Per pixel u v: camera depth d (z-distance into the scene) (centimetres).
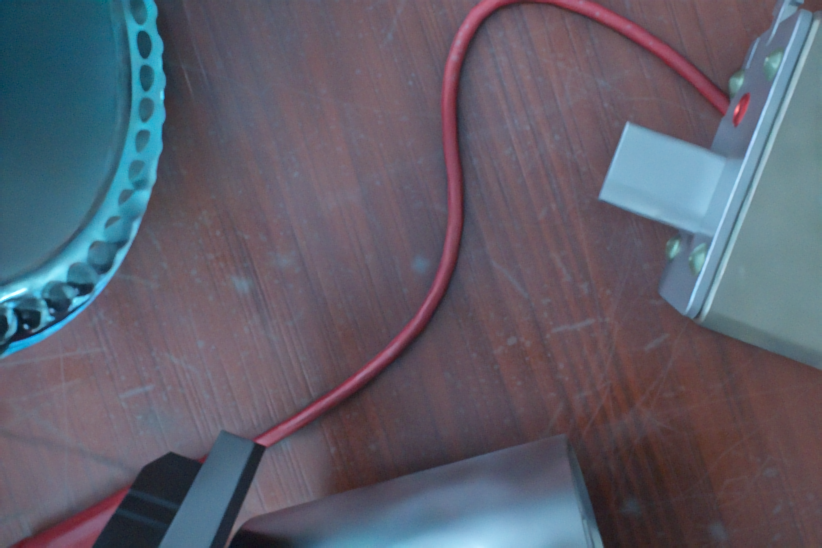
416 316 14.7
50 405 15.3
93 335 15.2
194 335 15.1
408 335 14.7
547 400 14.9
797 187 11.6
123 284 15.1
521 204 14.7
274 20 14.7
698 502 14.8
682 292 12.5
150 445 15.3
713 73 14.4
